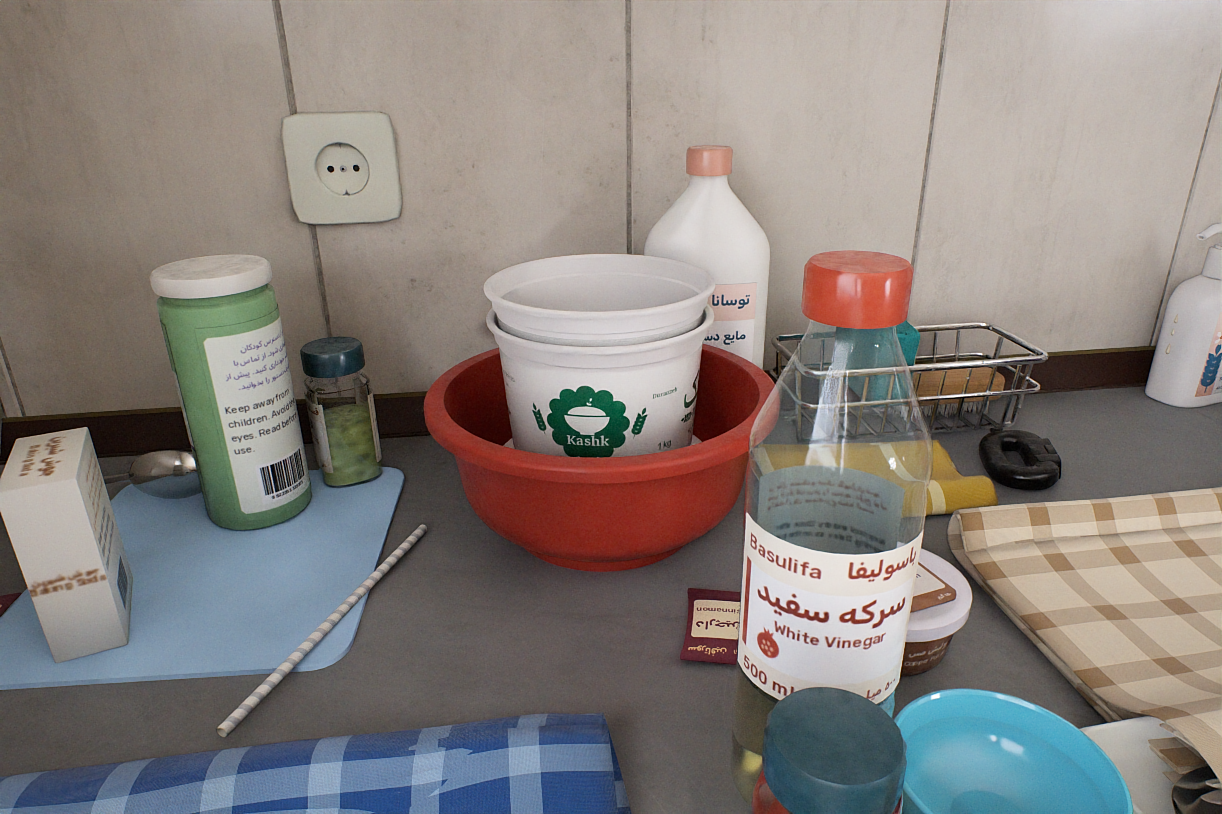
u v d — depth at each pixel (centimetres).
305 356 58.0
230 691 42.7
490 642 45.9
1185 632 44.5
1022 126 69.3
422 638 46.3
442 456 67.1
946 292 74.5
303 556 53.4
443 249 67.1
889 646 30.6
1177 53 68.5
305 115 60.9
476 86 62.6
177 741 39.6
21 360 66.3
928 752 36.1
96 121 60.2
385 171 63.1
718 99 65.2
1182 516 52.7
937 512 56.5
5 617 48.1
